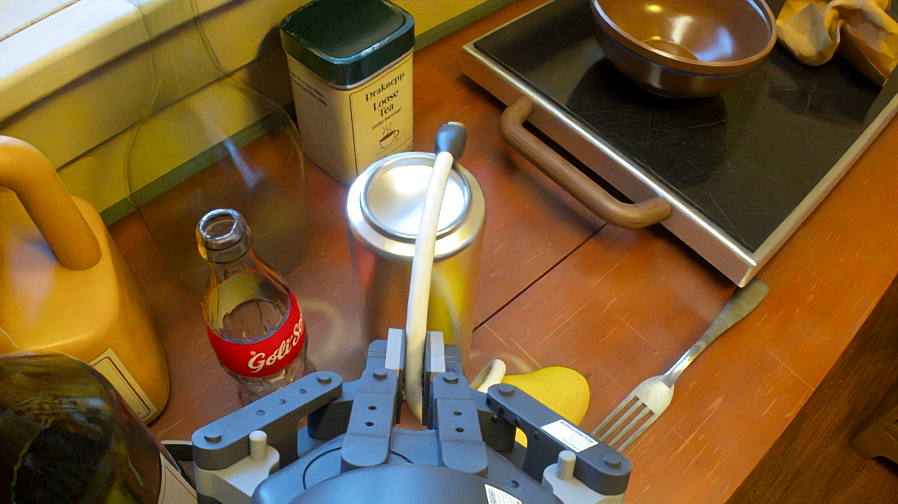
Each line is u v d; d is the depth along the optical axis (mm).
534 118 560
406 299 329
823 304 489
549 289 491
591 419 434
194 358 451
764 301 490
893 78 585
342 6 480
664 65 479
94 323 338
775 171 505
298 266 497
